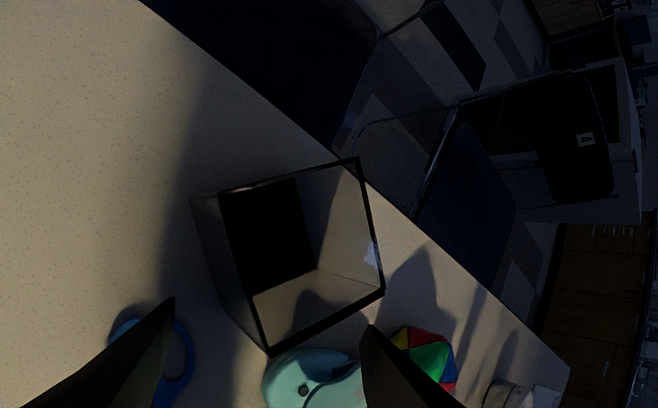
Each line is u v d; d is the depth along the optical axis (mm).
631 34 2001
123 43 163
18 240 132
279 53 546
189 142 189
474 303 367
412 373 79
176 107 184
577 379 1733
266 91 531
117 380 50
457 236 835
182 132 186
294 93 561
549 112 735
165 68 179
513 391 377
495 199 963
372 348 94
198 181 192
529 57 2275
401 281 292
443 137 834
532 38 2369
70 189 150
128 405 54
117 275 164
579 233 2313
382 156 1283
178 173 185
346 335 256
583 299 2017
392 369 82
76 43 147
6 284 127
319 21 593
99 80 157
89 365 50
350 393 219
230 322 203
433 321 321
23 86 131
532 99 723
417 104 1411
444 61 1548
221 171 201
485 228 928
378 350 90
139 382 59
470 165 877
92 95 155
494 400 385
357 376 224
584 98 647
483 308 380
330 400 202
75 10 144
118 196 166
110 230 163
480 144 899
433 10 1520
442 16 1564
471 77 1695
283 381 209
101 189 160
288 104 554
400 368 80
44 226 141
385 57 1304
